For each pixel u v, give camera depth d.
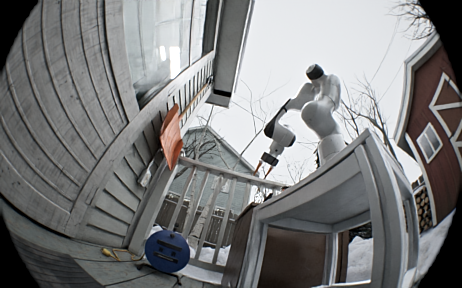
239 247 0.610
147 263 0.640
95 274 0.178
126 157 0.701
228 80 2.165
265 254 0.508
